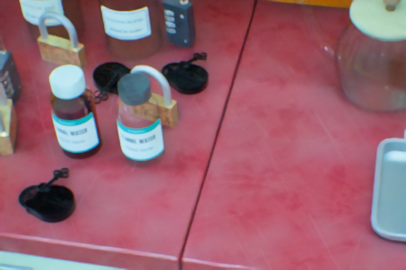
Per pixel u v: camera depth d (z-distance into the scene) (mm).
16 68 1015
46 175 948
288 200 913
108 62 1058
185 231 889
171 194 924
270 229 887
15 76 1015
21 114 1016
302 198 915
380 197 906
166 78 1038
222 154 962
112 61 1078
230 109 1012
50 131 995
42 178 945
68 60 1064
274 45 1091
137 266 886
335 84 1038
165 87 955
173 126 992
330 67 1059
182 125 996
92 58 1084
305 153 960
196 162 955
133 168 951
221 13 1140
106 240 883
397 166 939
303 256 862
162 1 1162
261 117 1002
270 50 1085
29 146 979
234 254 866
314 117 999
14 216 908
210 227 891
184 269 874
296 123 993
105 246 878
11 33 1123
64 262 944
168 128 993
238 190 925
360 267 851
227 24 1124
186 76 1036
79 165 957
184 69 1045
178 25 1069
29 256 949
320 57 1073
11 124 972
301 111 1007
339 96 1023
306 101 1018
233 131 987
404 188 917
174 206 912
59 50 1058
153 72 949
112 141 981
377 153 930
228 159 957
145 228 892
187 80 1031
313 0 1140
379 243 871
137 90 881
